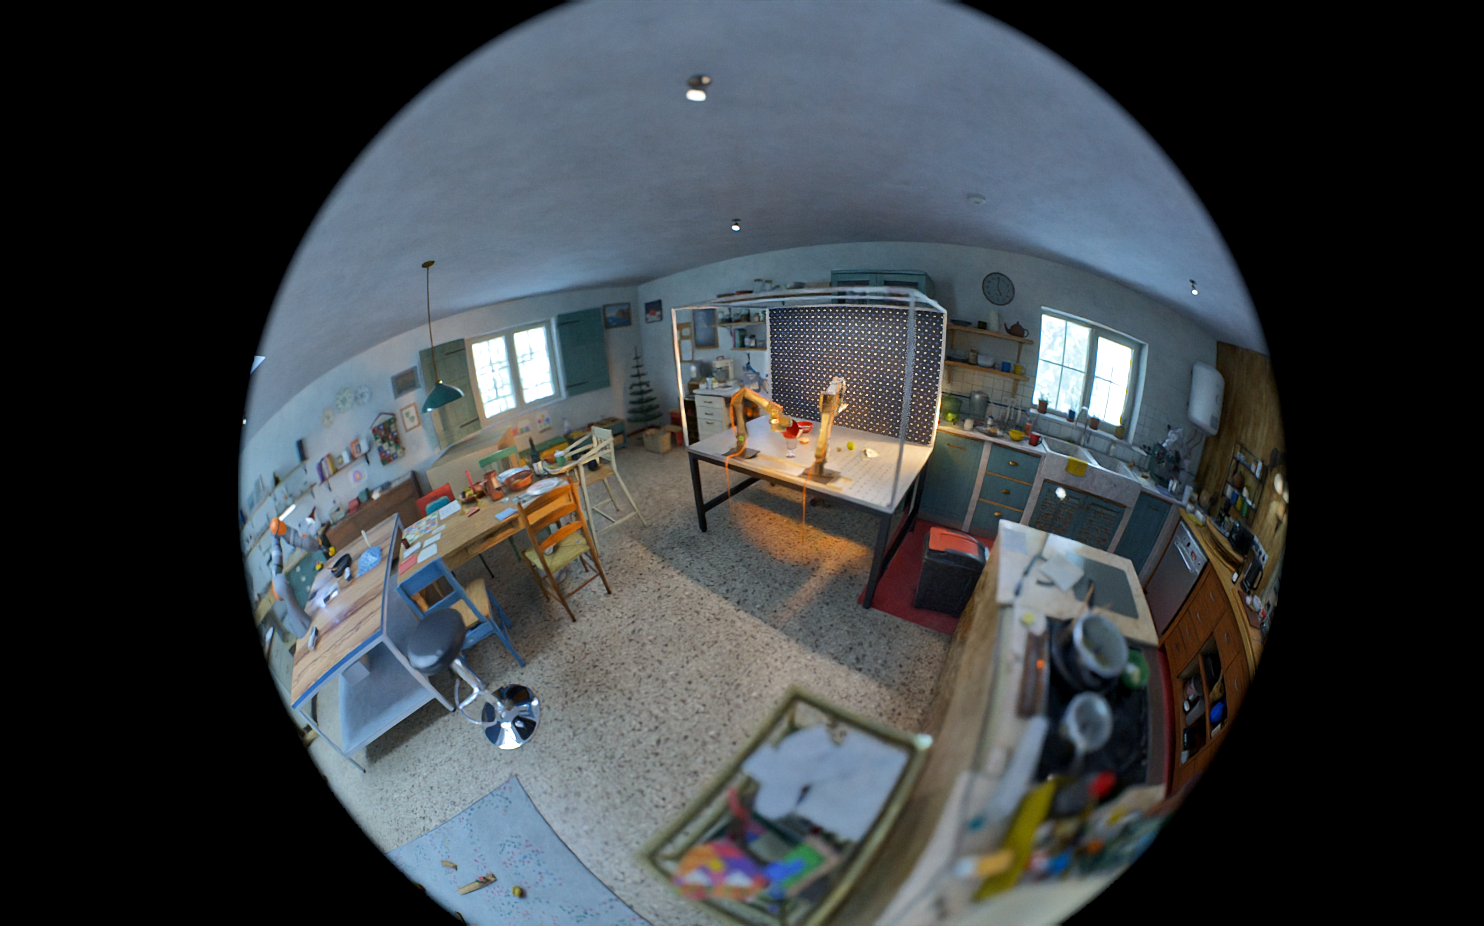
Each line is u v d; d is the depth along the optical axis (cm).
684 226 194.0
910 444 231.9
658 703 138.7
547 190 85.2
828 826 45.9
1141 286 87.1
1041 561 97.8
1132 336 125.0
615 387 469.4
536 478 208.2
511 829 55.0
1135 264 67.6
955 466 238.9
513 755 93.5
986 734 50.8
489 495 174.0
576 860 54.1
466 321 246.2
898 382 224.3
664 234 206.3
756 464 202.4
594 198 112.4
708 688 148.4
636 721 128.0
